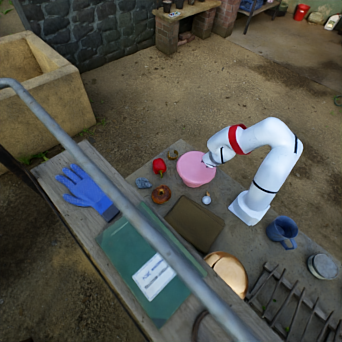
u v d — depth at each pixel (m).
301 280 0.825
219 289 0.443
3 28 3.501
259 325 0.411
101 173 0.272
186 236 0.867
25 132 1.802
